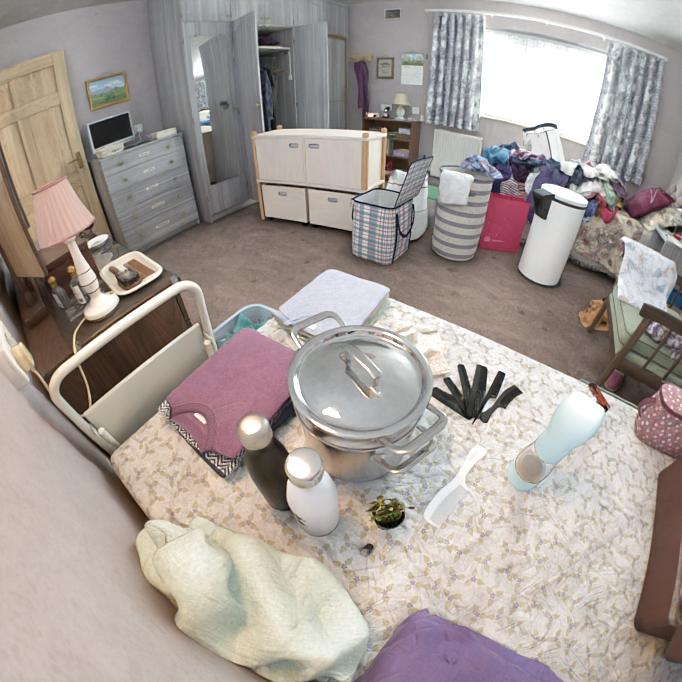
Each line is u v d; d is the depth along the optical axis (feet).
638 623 0.855
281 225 8.936
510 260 7.551
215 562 0.985
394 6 7.739
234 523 1.637
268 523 1.651
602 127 6.542
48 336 1.990
